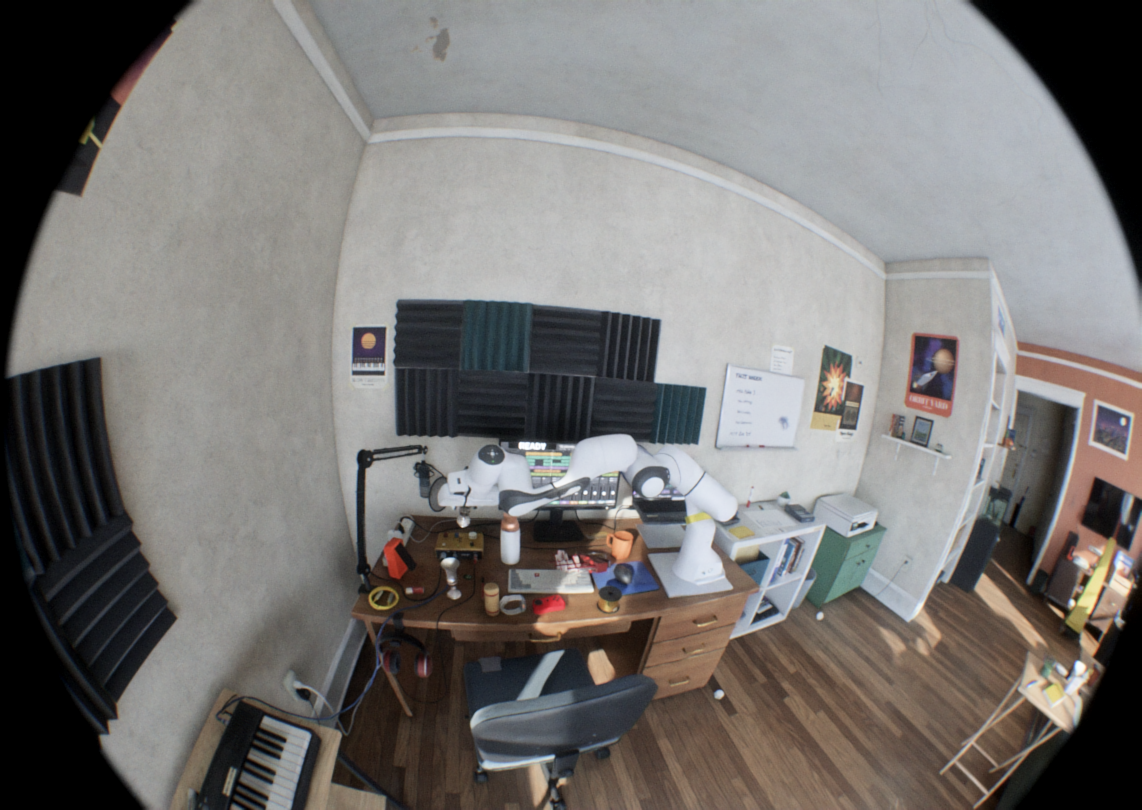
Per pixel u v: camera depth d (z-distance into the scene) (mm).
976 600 1209
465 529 1398
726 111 893
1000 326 975
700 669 1195
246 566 598
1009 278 747
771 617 1735
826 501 1915
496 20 481
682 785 755
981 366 1031
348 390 1266
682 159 1303
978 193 449
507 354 1371
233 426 600
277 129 411
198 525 424
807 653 1399
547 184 1231
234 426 605
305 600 897
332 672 922
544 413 1445
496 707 456
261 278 633
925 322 1472
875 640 1329
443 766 771
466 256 1248
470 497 955
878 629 1416
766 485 1889
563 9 450
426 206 1145
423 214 1153
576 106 1030
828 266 1630
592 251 1353
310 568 984
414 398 1330
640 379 1507
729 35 459
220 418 541
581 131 1179
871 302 1788
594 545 1382
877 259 1723
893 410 1846
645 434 1590
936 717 542
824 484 2048
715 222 1424
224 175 313
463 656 1409
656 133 1183
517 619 911
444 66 686
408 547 1185
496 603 903
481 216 1214
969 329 1091
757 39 434
